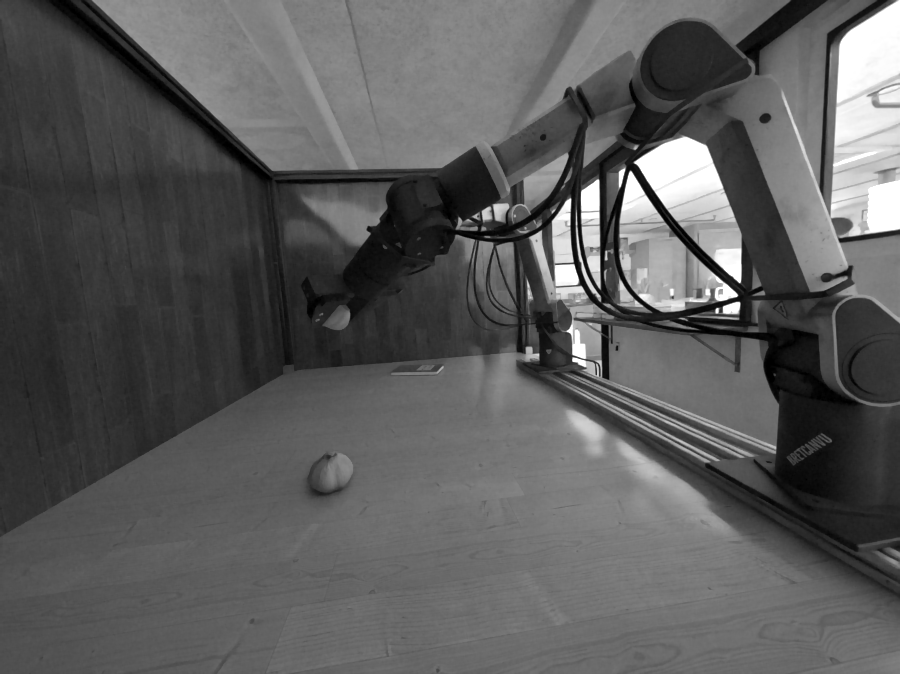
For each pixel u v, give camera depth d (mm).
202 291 741
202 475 468
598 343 5299
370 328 1236
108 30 508
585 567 273
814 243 276
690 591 246
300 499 395
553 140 314
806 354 297
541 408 656
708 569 264
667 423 499
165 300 627
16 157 400
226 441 586
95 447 471
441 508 362
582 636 219
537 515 341
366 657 214
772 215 282
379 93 1522
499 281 1277
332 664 211
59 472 422
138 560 312
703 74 263
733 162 298
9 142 394
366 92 1509
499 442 515
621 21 1196
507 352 1308
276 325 1132
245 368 904
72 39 481
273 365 1084
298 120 1690
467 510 355
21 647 234
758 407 1352
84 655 226
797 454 307
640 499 356
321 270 1196
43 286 419
